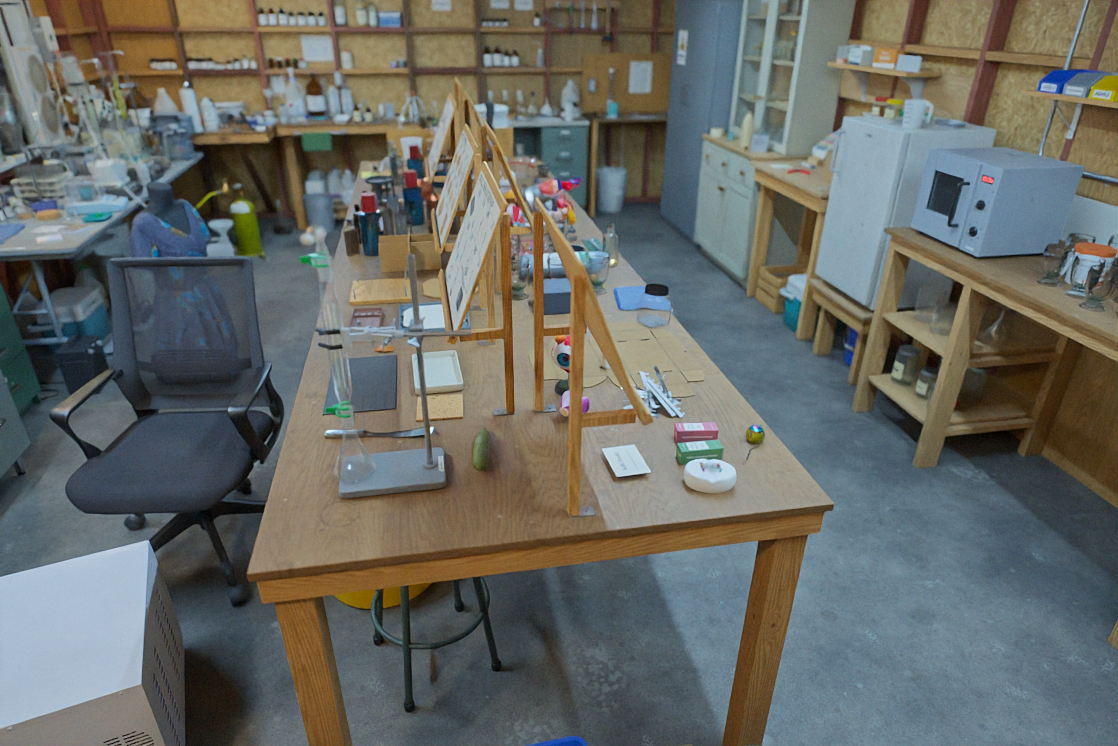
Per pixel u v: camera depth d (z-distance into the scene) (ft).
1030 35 10.235
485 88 21.103
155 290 7.876
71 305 12.662
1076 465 9.730
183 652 6.882
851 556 8.355
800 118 14.542
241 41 19.400
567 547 4.376
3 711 4.831
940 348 9.460
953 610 7.617
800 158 14.877
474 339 5.209
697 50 17.619
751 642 5.305
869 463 10.061
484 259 4.903
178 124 16.457
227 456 7.353
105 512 6.947
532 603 7.664
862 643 7.213
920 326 10.109
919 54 12.494
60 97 15.824
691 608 7.616
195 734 6.266
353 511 4.477
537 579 7.985
